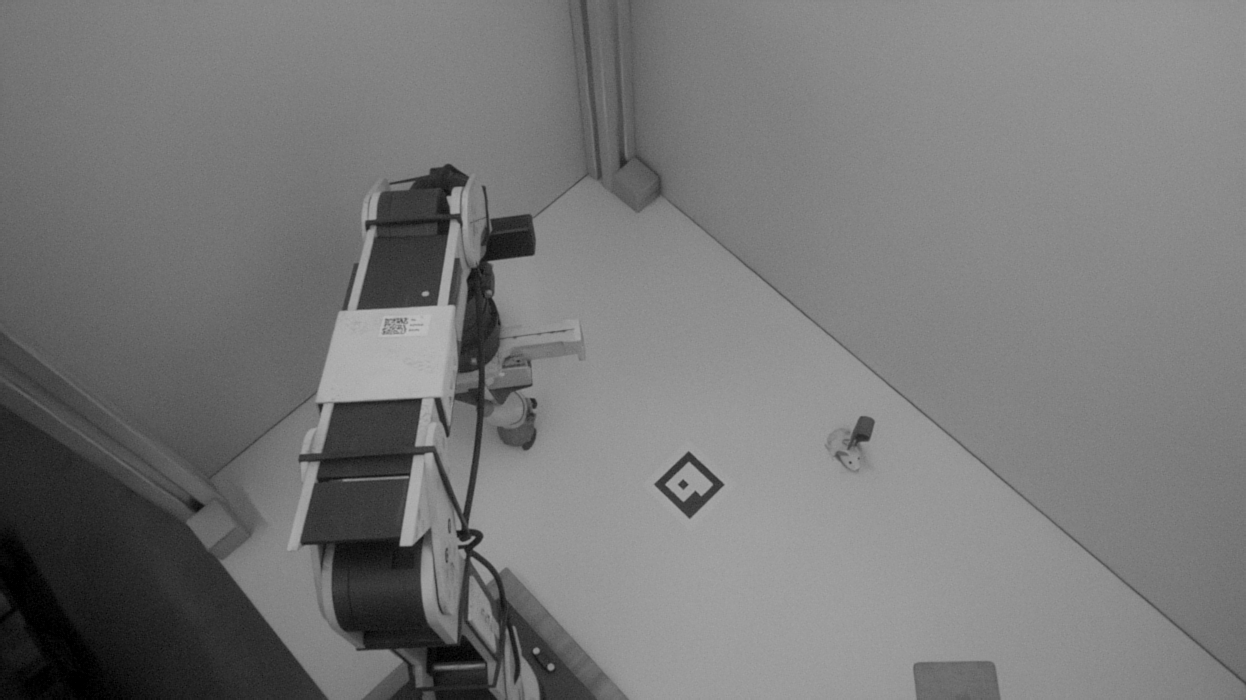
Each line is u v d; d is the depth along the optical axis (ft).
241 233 2.666
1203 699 2.927
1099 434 2.677
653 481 3.271
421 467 1.685
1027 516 3.181
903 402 3.363
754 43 2.682
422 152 2.995
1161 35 1.755
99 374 2.631
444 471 1.759
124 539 6.342
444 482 1.771
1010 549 3.138
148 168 2.302
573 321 2.692
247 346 3.006
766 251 3.425
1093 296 2.336
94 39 1.994
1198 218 1.958
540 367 3.463
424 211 2.182
